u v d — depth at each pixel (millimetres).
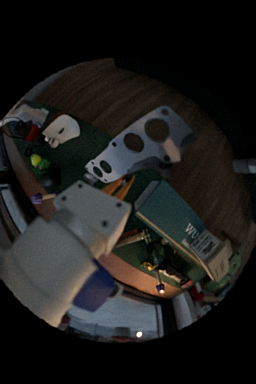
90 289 62
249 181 629
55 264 51
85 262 67
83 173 434
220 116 485
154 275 491
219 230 953
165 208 276
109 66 626
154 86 717
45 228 63
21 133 236
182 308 365
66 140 410
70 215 87
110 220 98
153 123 856
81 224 85
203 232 266
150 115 107
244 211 826
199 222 271
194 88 410
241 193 802
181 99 715
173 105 765
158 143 137
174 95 715
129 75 692
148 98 786
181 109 761
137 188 423
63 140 406
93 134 400
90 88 800
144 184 417
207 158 841
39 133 347
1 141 445
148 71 535
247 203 789
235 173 782
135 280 510
